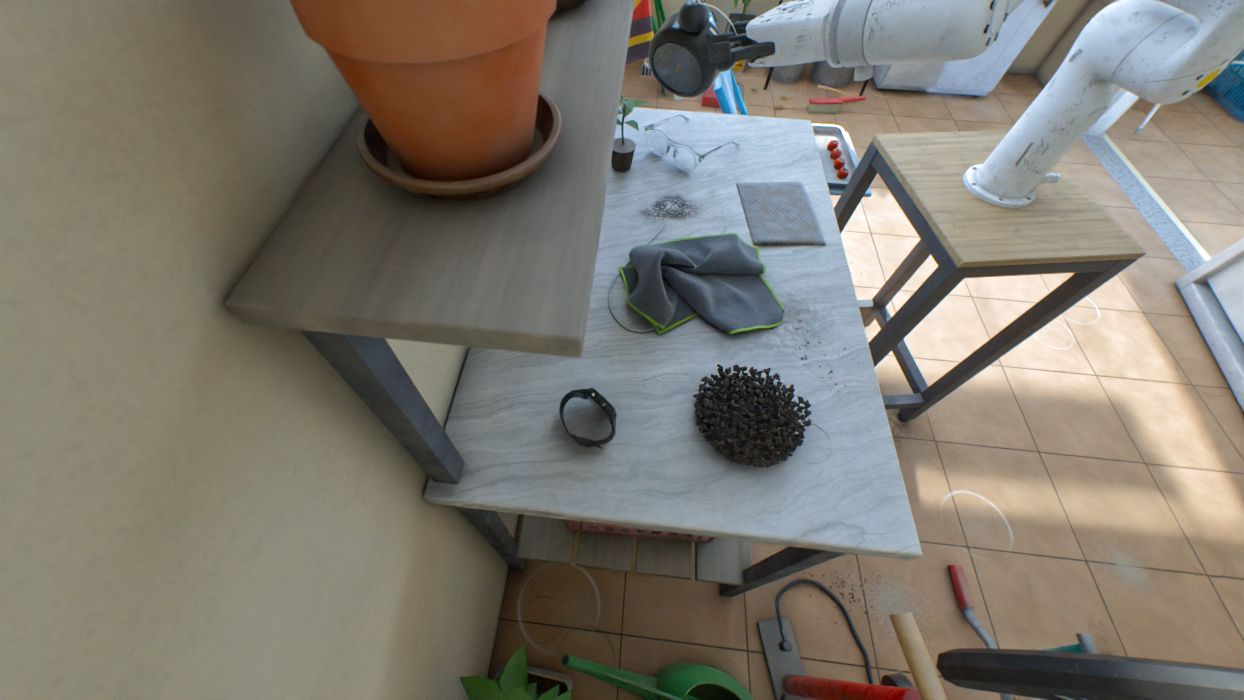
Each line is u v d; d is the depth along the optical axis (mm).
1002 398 1489
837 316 731
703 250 784
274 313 255
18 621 182
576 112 359
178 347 237
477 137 268
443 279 264
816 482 586
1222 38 590
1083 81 733
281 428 317
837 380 668
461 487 577
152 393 226
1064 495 1320
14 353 172
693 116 1035
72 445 194
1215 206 2020
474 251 277
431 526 619
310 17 213
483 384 657
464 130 261
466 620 842
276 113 285
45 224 178
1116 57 686
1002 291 1737
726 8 2535
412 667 601
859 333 714
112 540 214
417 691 628
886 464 600
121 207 204
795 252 807
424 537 598
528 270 269
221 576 279
